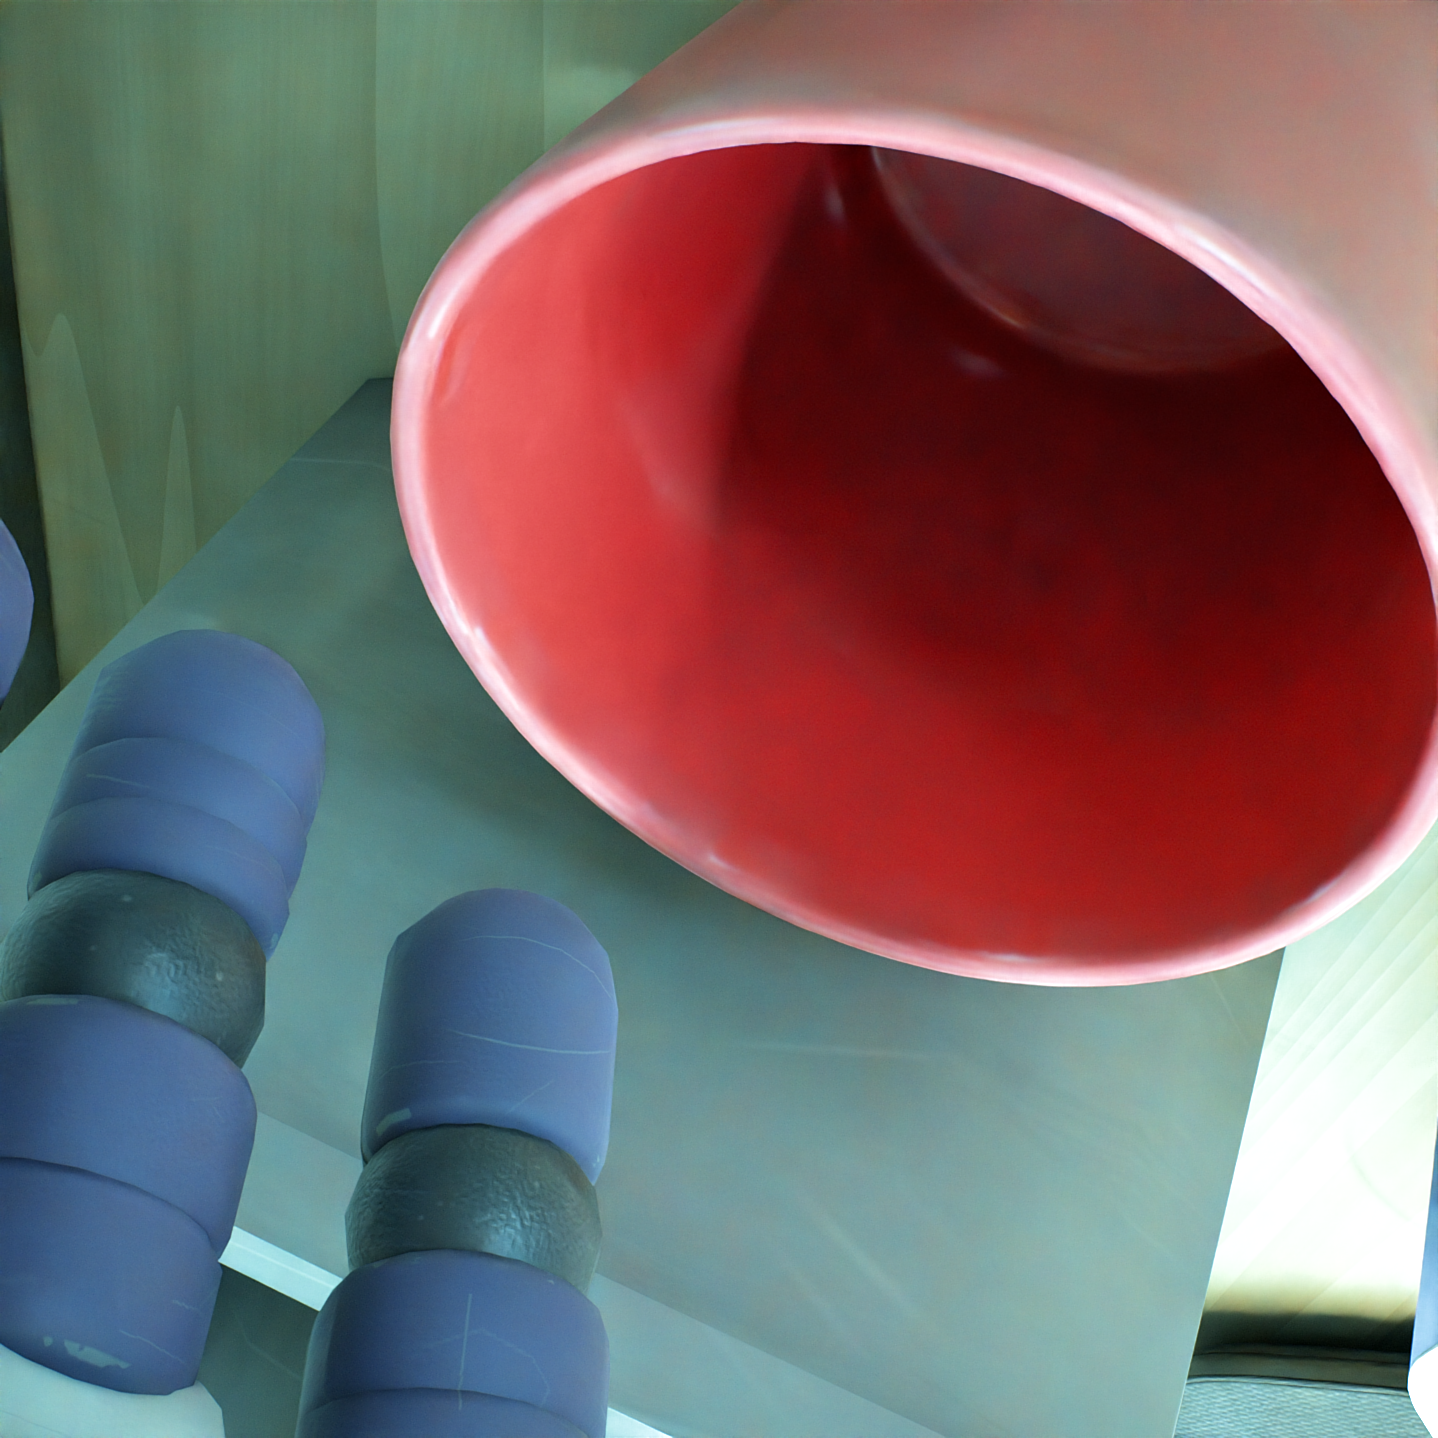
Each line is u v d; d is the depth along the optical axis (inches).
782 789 9.70
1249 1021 11.55
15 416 16.72
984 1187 10.17
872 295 10.77
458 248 7.37
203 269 13.62
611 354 9.24
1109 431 10.86
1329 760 8.48
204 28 12.16
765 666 9.91
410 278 12.97
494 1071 4.59
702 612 9.80
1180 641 9.83
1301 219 6.48
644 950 10.65
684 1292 9.50
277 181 12.81
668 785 9.51
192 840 4.39
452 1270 4.26
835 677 10.01
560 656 9.27
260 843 4.52
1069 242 10.59
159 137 12.92
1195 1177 10.77
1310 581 9.40
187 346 14.22
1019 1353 9.67
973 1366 9.57
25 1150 3.89
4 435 16.68
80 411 15.18
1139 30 6.94
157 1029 4.10
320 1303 9.18
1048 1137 10.45
